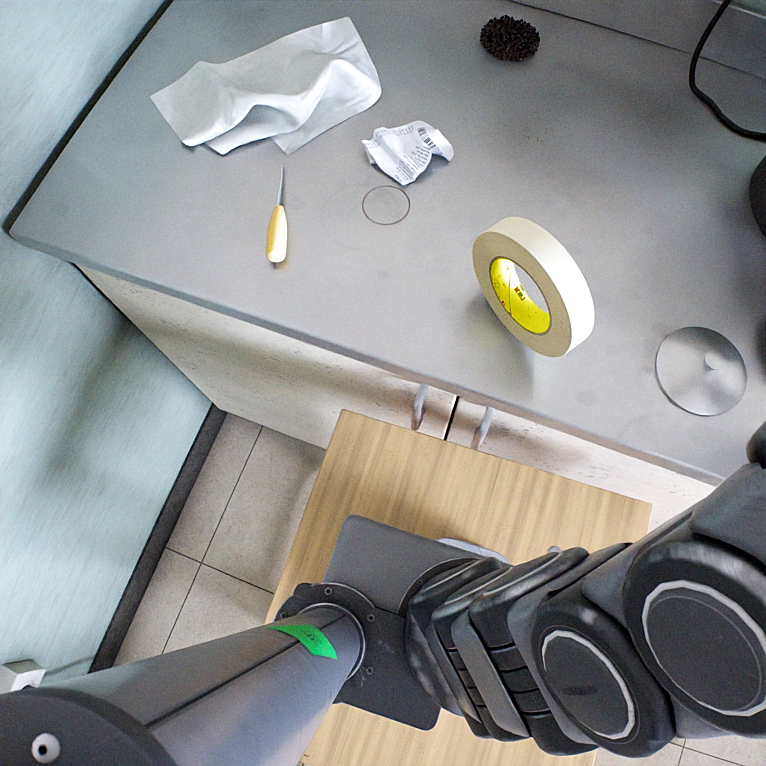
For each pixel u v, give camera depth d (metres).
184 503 1.397
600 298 0.578
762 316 0.570
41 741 0.078
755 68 0.661
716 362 0.522
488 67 0.675
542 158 0.632
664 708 0.156
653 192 0.616
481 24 0.698
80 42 0.632
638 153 0.633
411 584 0.442
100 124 0.661
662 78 0.668
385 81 0.670
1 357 0.696
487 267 0.525
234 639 0.181
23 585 0.885
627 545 0.225
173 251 0.603
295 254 0.599
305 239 0.604
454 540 0.588
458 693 0.307
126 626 1.298
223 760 0.099
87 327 0.842
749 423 0.536
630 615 0.155
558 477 0.651
